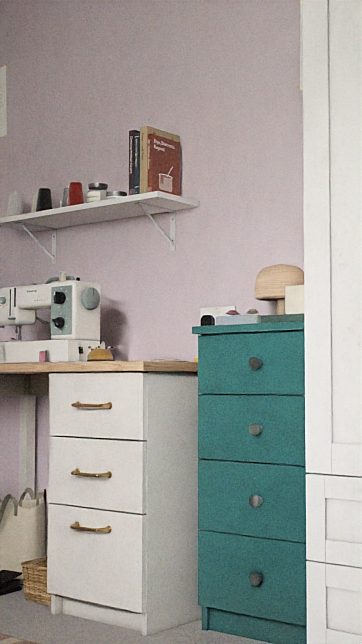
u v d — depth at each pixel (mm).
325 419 2128
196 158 3177
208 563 2558
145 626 2518
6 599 2943
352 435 2091
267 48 3011
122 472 2578
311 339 2164
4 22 3881
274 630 2447
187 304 3167
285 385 2429
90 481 2655
